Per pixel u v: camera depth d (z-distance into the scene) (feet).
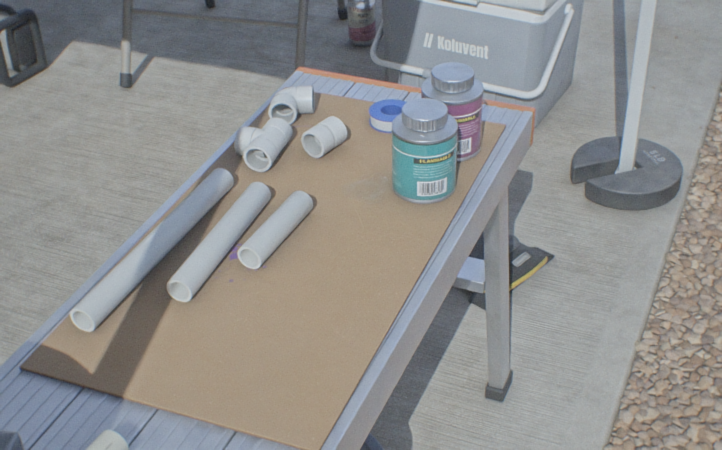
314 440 2.906
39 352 3.221
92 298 3.288
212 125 7.677
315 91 4.534
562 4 7.236
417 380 5.513
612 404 5.344
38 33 8.258
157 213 3.825
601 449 5.113
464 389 5.452
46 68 8.464
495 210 4.420
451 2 7.221
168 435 2.952
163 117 7.787
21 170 7.247
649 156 6.917
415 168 3.730
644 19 6.260
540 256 6.124
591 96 7.890
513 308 5.958
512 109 4.376
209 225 3.735
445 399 5.397
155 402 3.038
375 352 3.190
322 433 2.927
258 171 4.008
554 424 5.241
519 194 6.871
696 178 6.974
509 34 7.131
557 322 5.854
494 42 7.221
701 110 7.686
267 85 8.147
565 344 5.708
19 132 7.661
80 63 8.520
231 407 3.015
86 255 6.451
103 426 2.990
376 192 3.878
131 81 8.143
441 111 3.699
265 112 4.372
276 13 9.201
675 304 5.973
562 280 6.149
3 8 8.057
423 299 3.408
